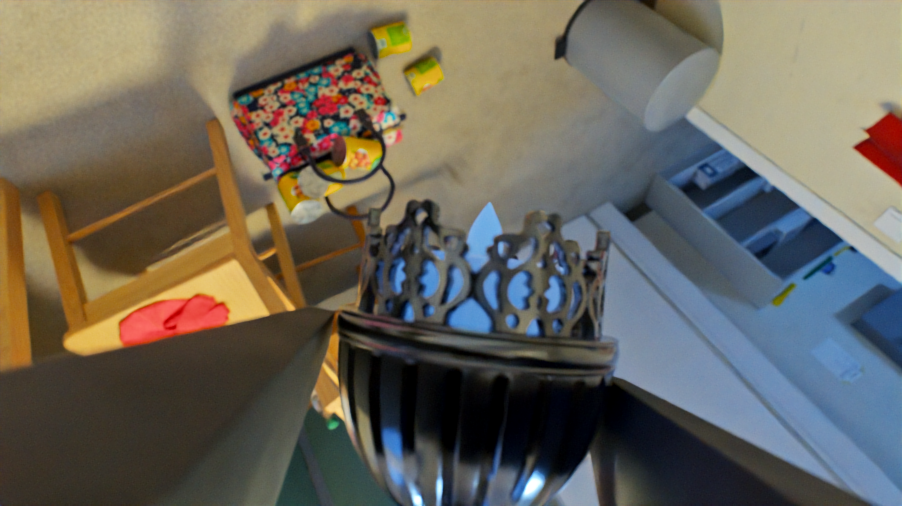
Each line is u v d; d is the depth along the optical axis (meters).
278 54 1.292
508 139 2.035
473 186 2.143
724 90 1.693
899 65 1.216
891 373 2.507
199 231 1.567
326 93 1.272
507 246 0.086
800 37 1.392
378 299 0.092
